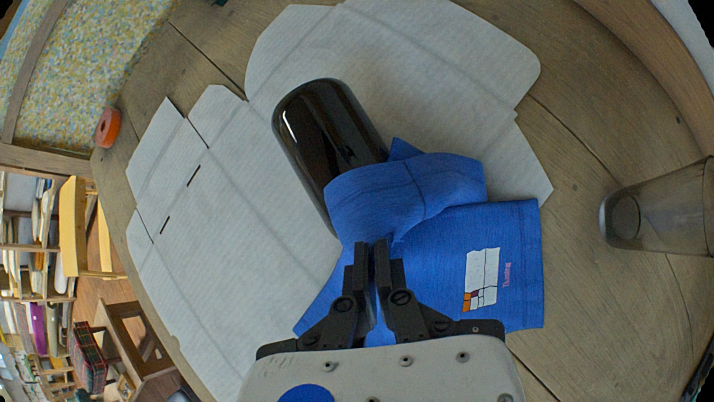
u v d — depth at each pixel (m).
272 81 0.296
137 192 0.370
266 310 0.277
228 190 0.303
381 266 0.141
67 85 0.355
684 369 0.093
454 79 0.234
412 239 0.177
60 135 0.410
